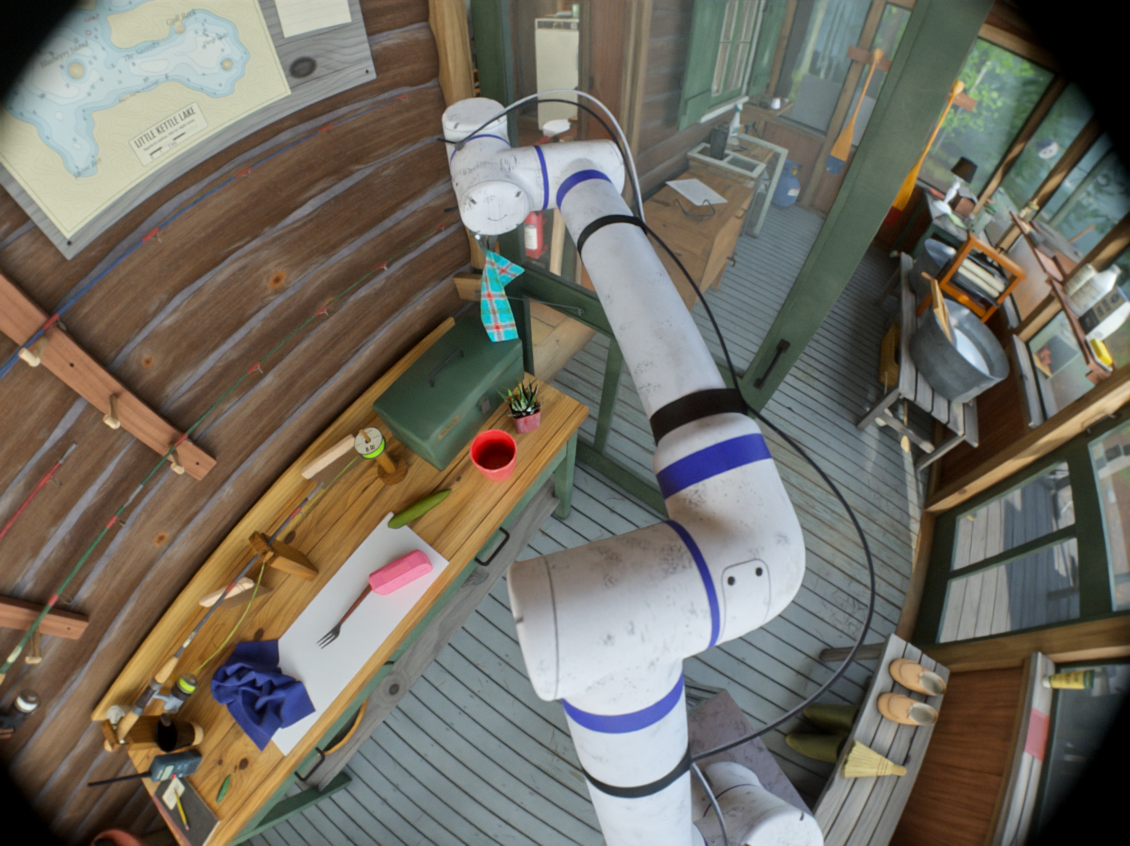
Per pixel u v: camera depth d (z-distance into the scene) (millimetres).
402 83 614
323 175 617
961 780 623
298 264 682
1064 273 991
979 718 708
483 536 889
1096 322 723
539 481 1072
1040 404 1039
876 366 2156
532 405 965
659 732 279
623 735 274
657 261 417
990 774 550
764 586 272
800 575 289
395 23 512
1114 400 636
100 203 311
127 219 366
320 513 919
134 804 716
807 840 359
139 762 539
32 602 390
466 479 963
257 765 594
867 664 1297
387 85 593
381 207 772
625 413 2002
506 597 1560
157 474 602
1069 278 921
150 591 663
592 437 1935
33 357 265
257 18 328
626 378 2115
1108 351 696
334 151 601
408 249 913
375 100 603
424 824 1077
